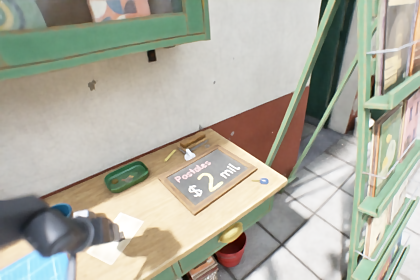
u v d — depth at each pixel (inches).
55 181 28.16
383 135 23.08
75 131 27.31
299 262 50.37
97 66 25.81
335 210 62.59
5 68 15.18
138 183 29.87
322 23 22.89
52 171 27.40
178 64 32.65
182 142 35.27
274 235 57.47
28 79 22.01
